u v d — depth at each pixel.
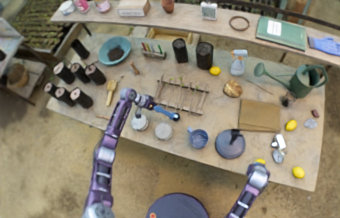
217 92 1.197
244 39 0.840
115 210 1.788
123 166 1.944
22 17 3.287
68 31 2.894
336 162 1.546
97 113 1.296
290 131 1.023
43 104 2.461
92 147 2.085
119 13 1.018
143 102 0.953
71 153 2.106
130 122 1.226
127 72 1.376
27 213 1.907
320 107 1.034
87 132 2.168
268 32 0.815
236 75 1.209
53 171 2.057
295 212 1.475
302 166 0.938
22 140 2.310
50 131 2.273
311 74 1.011
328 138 1.653
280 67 1.183
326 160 1.582
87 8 1.112
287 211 1.496
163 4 0.956
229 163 1.030
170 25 0.944
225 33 0.868
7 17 3.891
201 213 1.425
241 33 0.853
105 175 0.745
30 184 2.046
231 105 1.150
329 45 0.733
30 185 2.041
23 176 2.105
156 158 1.921
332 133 1.662
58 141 2.195
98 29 2.796
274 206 1.542
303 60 2.018
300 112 1.050
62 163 2.077
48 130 2.285
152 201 1.766
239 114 1.115
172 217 1.451
